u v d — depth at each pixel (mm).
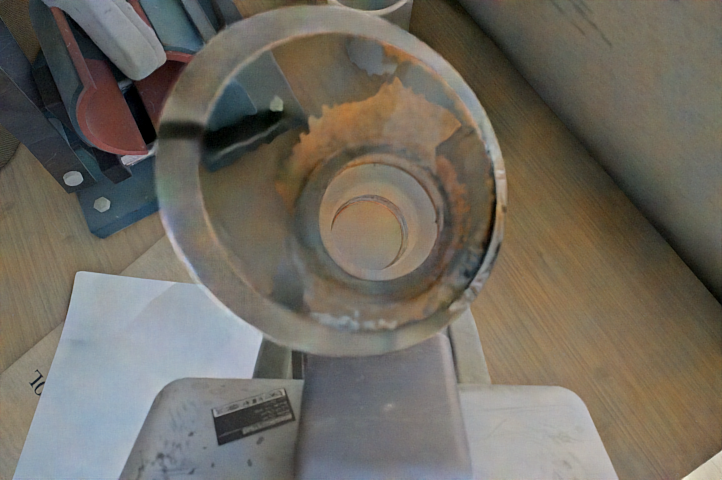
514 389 125
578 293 410
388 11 400
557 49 442
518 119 473
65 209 459
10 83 301
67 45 348
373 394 94
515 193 446
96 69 433
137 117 469
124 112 420
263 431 110
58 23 355
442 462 83
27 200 465
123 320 414
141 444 107
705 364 386
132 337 409
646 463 363
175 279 426
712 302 403
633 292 409
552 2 417
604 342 395
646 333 396
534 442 112
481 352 151
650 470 361
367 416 90
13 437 384
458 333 157
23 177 474
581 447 111
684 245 421
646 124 391
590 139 463
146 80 440
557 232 430
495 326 403
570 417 118
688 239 413
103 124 395
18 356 411
